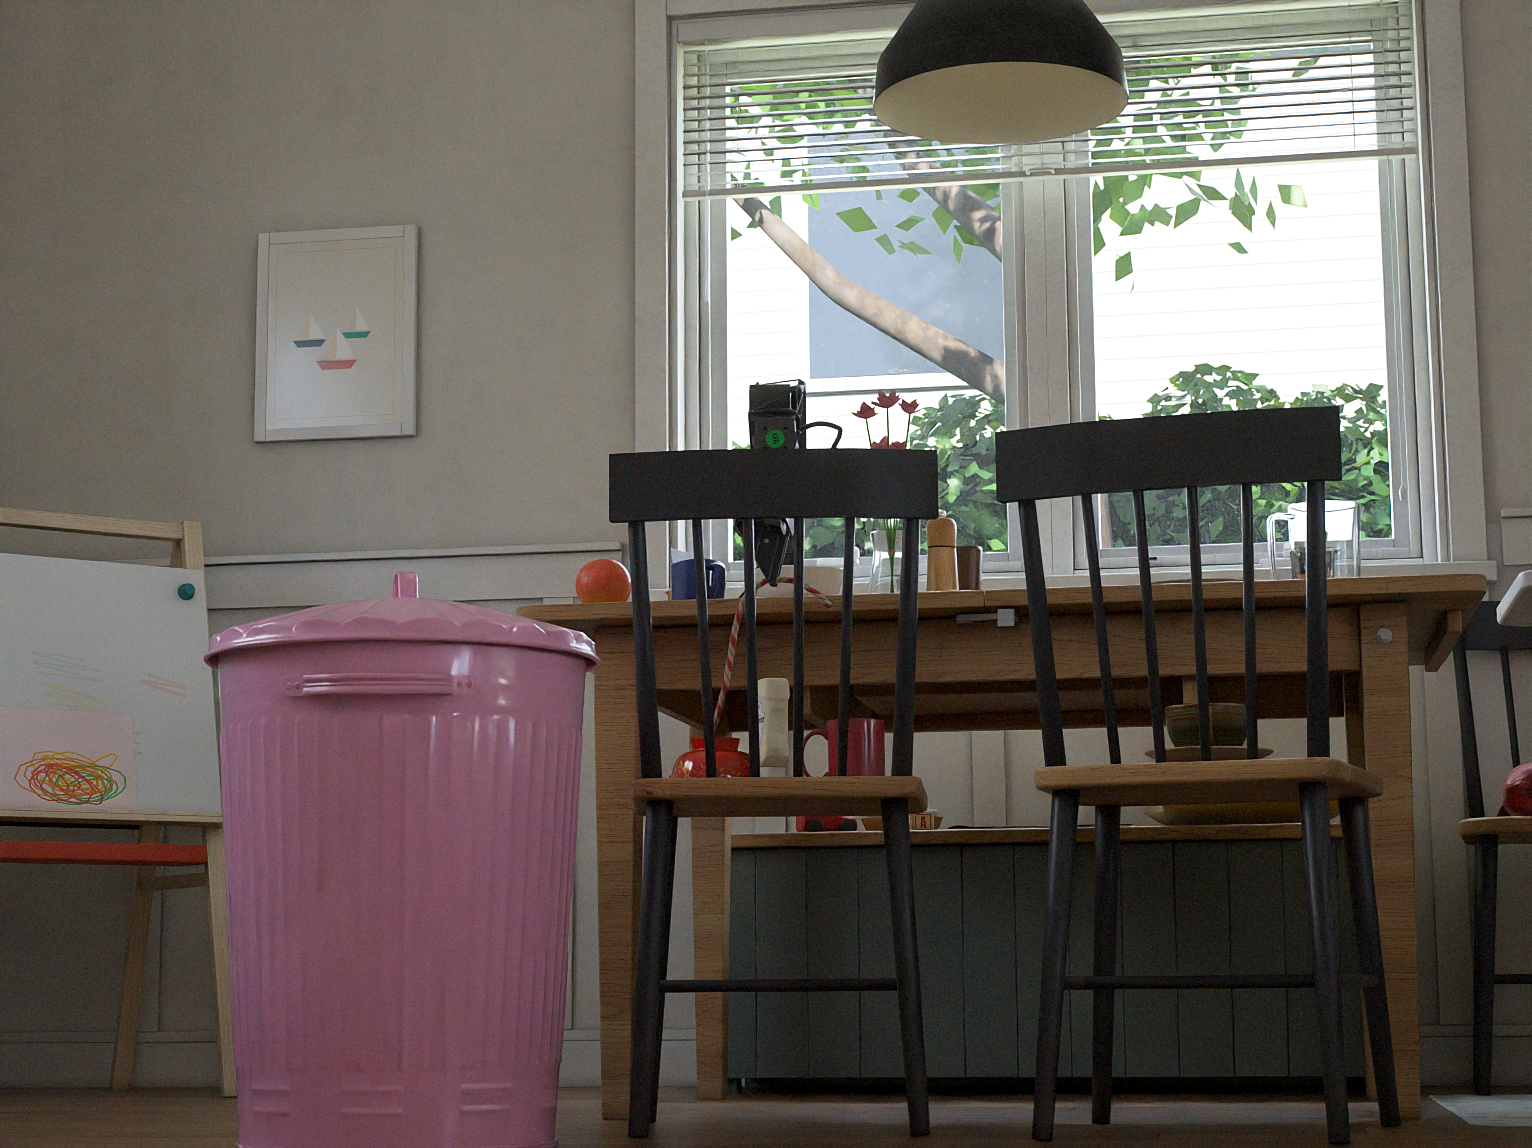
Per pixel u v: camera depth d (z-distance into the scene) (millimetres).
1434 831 4977
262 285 5540
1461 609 3902
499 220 5494
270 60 5637
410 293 5480
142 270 5618
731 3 5457
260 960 3147
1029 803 5126
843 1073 4700
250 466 5510
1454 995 4928
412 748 3113
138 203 5642
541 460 5401
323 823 3112
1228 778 3299
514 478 5406
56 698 4865
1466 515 5046
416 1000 3090
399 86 5577
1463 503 5050
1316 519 3281
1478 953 4493
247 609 5464
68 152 5688
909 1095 3418
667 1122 3817
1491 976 4479
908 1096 3419
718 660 3987
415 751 3114
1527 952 4926
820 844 4739
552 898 3223
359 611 3190
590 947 5235
